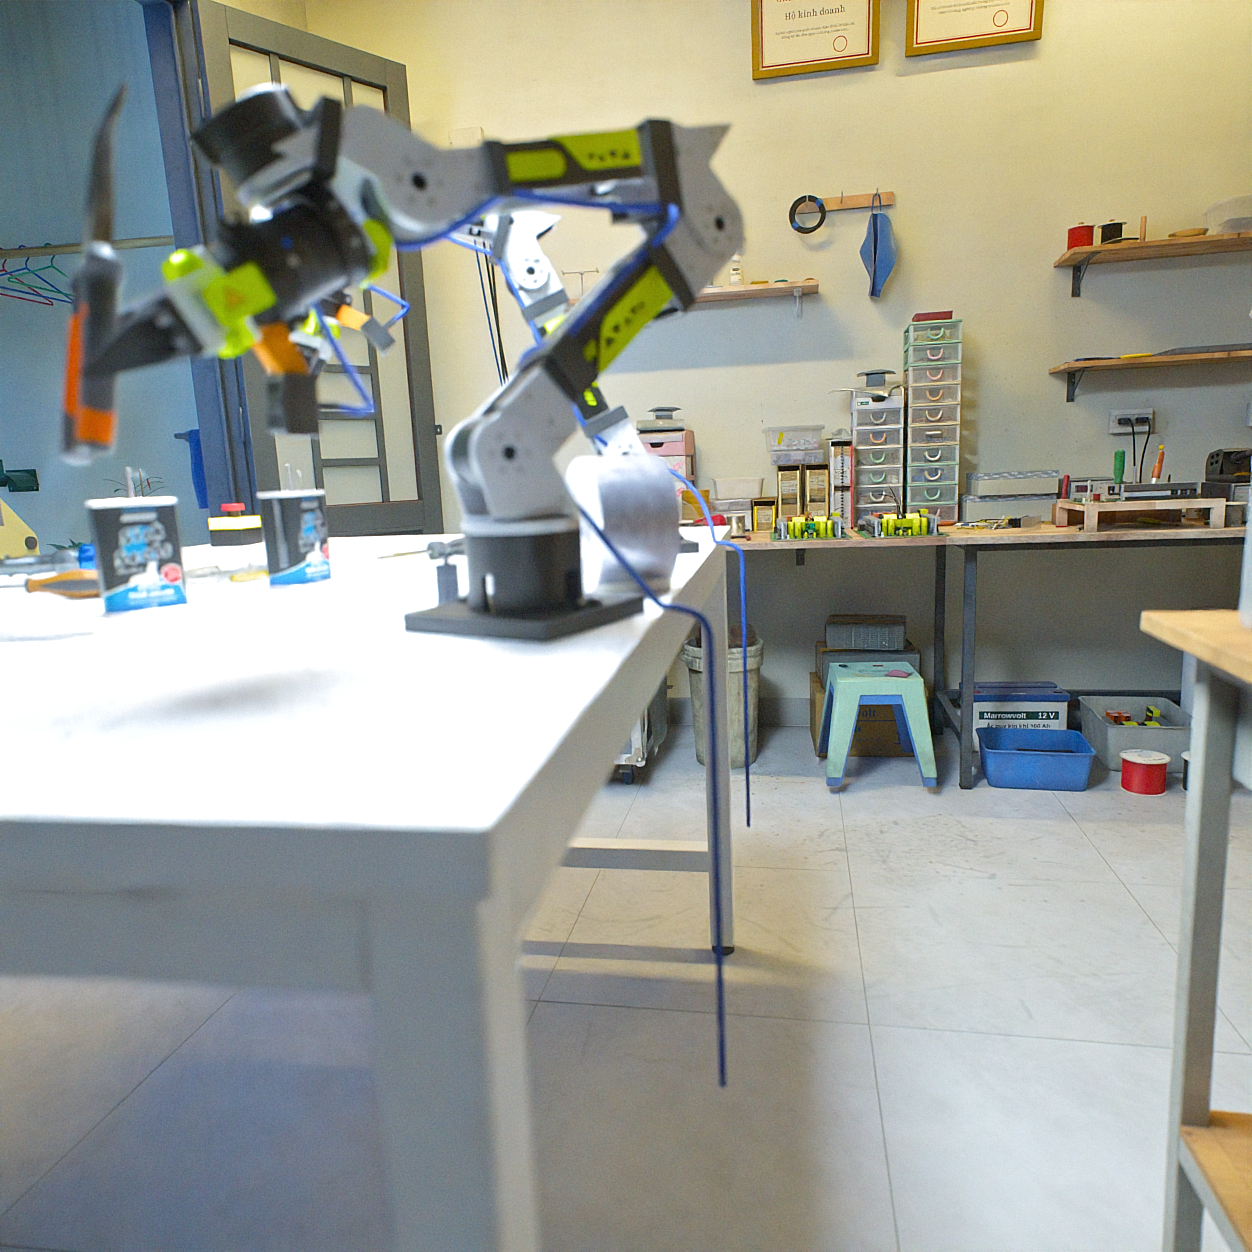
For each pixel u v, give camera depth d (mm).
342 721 457
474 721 447
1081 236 2798
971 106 2885
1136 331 2916
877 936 1866
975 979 1703
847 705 2619
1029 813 2462
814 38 2908
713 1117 1374
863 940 1853
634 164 687
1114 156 2841
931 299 3005
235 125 560
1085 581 3078
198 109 2605
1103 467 3004
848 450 2852
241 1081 1506
